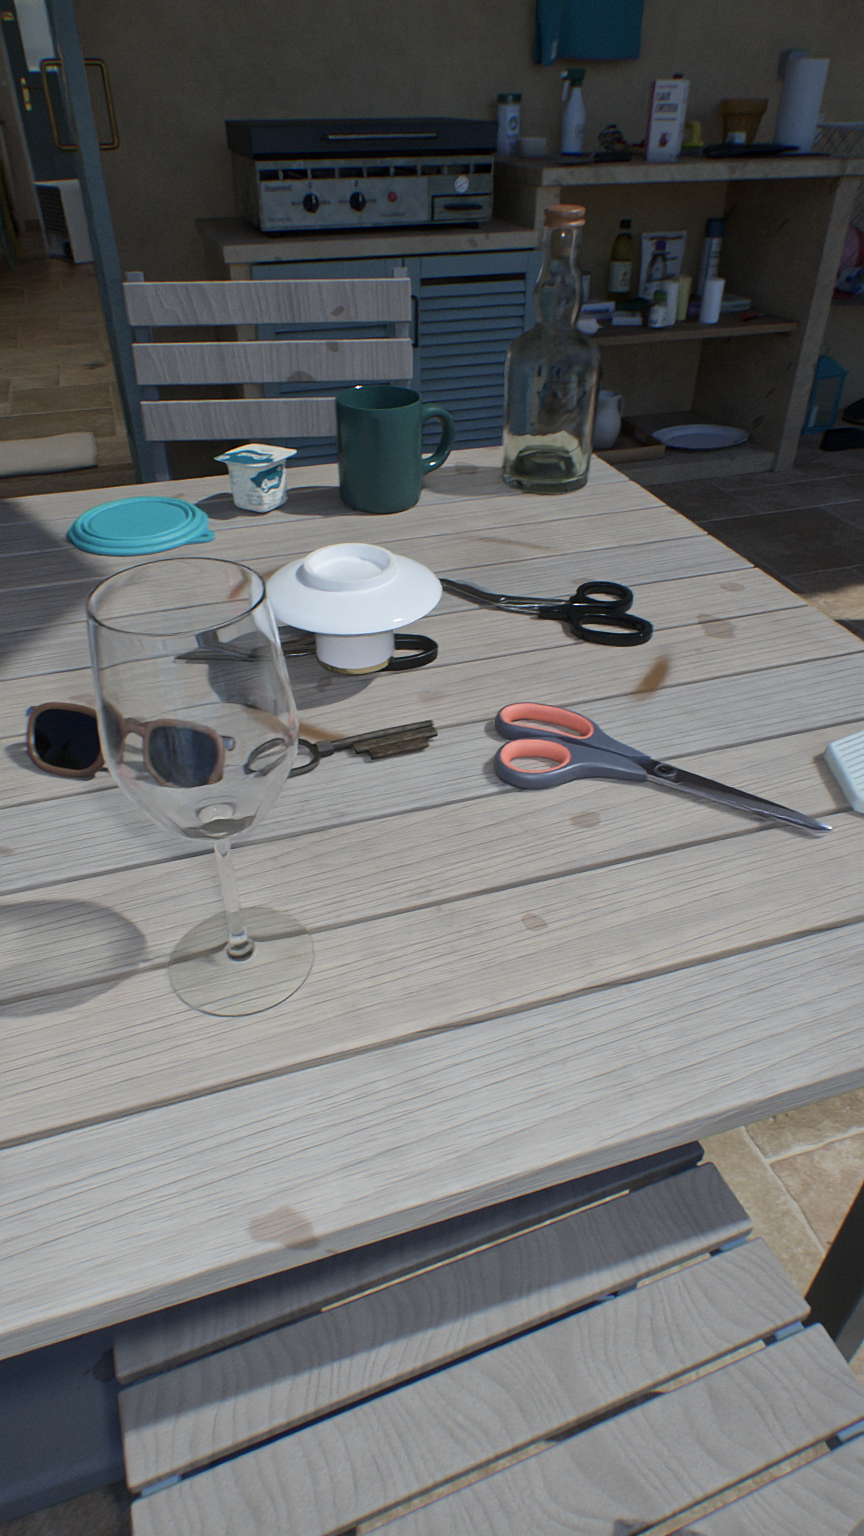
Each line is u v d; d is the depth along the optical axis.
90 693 0.651
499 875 0.501
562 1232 0.632
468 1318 0.588
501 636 0.716
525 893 0.489
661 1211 0.643
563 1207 0.649
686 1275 0.609
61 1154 0.371
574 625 0.711
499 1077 0.399
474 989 0.438
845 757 0.566
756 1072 0.401
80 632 0.724
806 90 2.690
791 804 0.548
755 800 0.539
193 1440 0.536
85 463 3.263
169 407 1.432
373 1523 0.871
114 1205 0.354
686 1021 0.423
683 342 3.423
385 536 0.874
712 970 0.447
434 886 0.494
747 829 0.533
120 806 0.550
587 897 0.487
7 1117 0.385
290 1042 0.414
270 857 0.513
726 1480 0.520
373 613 0.602
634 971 0.447
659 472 3.072
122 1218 0.350
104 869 0.507
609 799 0.553
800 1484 0.518
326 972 0.447
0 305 5.645
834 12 2.947
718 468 3.132
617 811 0.544
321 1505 0.511
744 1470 0.524
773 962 0.450
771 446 3.177
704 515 2.878
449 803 0.556
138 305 1.365
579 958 0.453
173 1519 0.507
